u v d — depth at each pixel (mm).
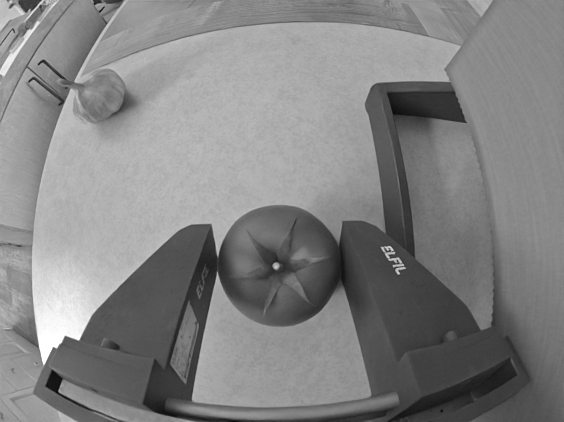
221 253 108
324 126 158
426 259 138
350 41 173
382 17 179
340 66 168
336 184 150
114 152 168
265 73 170
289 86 166
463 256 136
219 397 130
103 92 144
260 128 161
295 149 156
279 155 156
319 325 136
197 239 101
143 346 55
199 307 86
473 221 139
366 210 146
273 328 137
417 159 150
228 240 107
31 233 670
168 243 98
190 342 71
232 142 160
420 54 168
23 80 483
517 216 55
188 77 176
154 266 85
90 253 154
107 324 60
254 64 173
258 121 162
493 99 58
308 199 150
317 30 178
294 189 151
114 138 171
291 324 103
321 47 173
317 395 127
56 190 168
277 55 174
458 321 59
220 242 148
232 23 186
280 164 155
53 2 478
